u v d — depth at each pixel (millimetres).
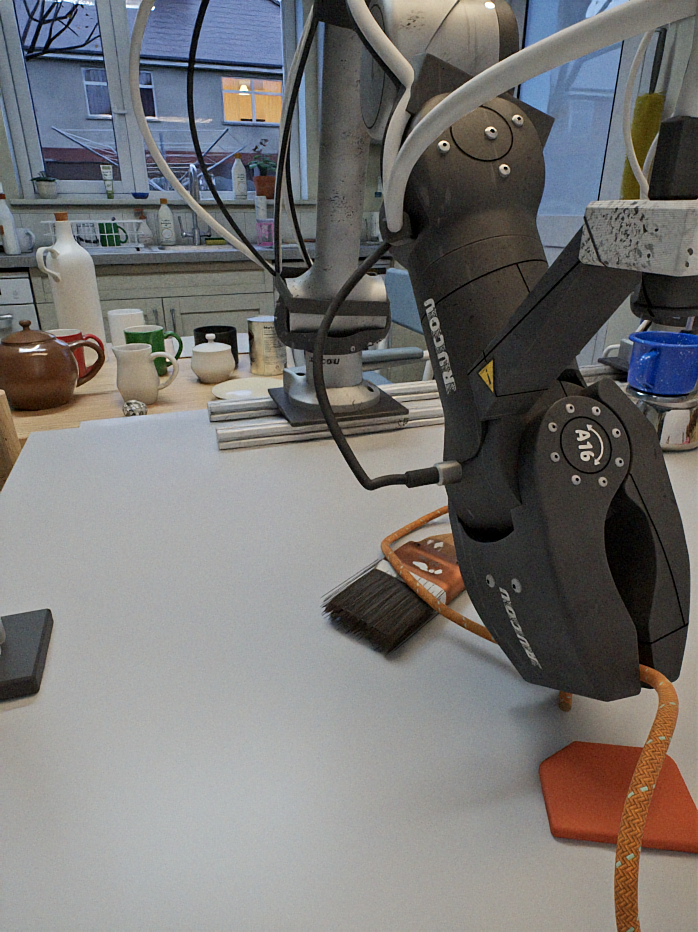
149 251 2468
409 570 369
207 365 1133
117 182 2933
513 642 264
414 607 340
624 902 159
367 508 482
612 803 235
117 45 2714
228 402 684
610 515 243
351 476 540
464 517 281
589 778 246
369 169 3172
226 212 552
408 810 239
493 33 282
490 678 307
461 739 271
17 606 364
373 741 271
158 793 247
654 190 143
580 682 231
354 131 493
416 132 196
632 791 169
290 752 265
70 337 1142
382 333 630
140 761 261
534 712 286
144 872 217
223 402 688
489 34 281
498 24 282
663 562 231
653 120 1783
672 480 530
